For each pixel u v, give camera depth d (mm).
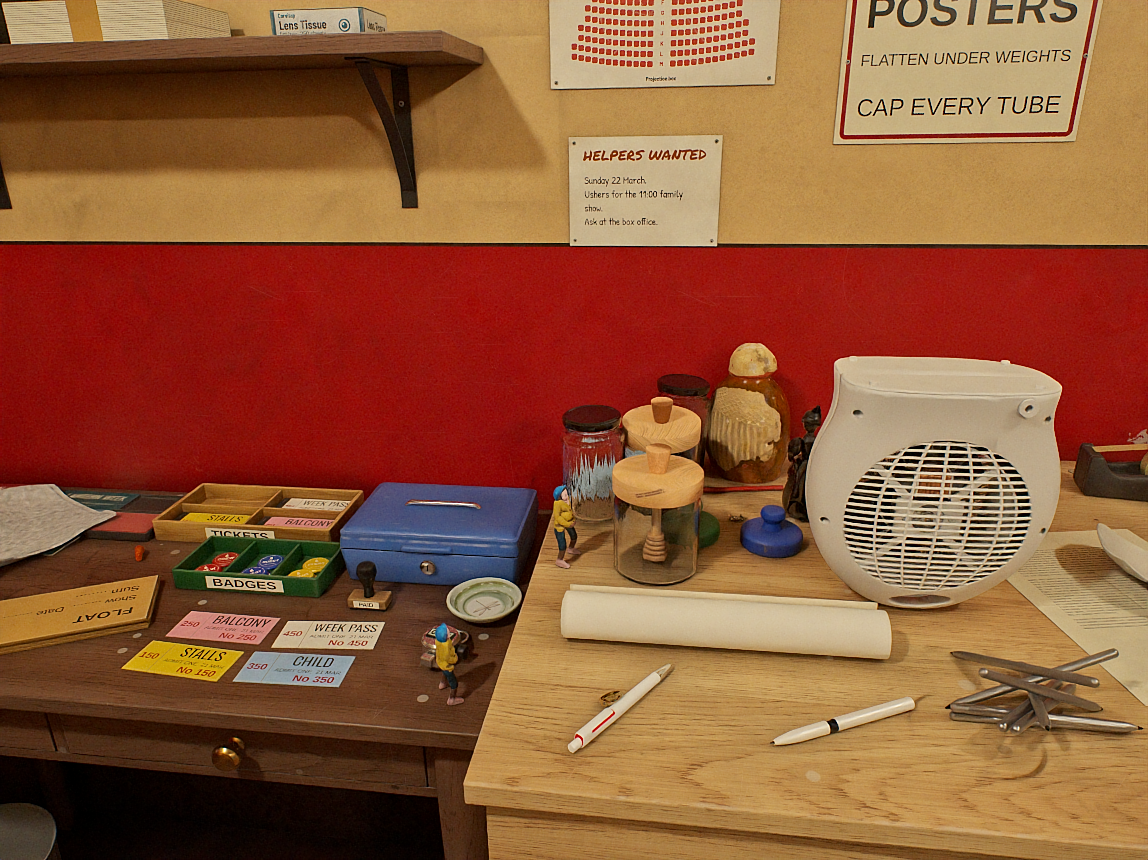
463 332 1209
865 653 710
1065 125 1003
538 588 848
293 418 1300
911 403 687
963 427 691
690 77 1040
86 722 931
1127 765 603
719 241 1111
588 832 612
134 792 1635
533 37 1052
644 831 604
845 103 1027
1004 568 741
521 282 1170
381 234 1173
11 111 1182
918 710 663
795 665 720
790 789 585
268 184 1169
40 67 1011
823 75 1022
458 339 1214
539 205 1127
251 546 1139
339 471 1323
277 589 1058
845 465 726
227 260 1219
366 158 1137
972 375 723
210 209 1194
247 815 1614
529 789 590
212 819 1632
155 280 1247
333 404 1281
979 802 572
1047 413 686
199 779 1596
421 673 904
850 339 1135
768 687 693
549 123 1087
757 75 1029
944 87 1006
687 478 831
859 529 787
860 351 1139
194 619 1010
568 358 1201
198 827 1631
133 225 1220
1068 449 1148
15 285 1283
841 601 758
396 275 1192
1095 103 992
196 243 1216
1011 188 1038
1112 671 705
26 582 1102
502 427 1256
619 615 736
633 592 785
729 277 1127
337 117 1122
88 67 1021
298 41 903
